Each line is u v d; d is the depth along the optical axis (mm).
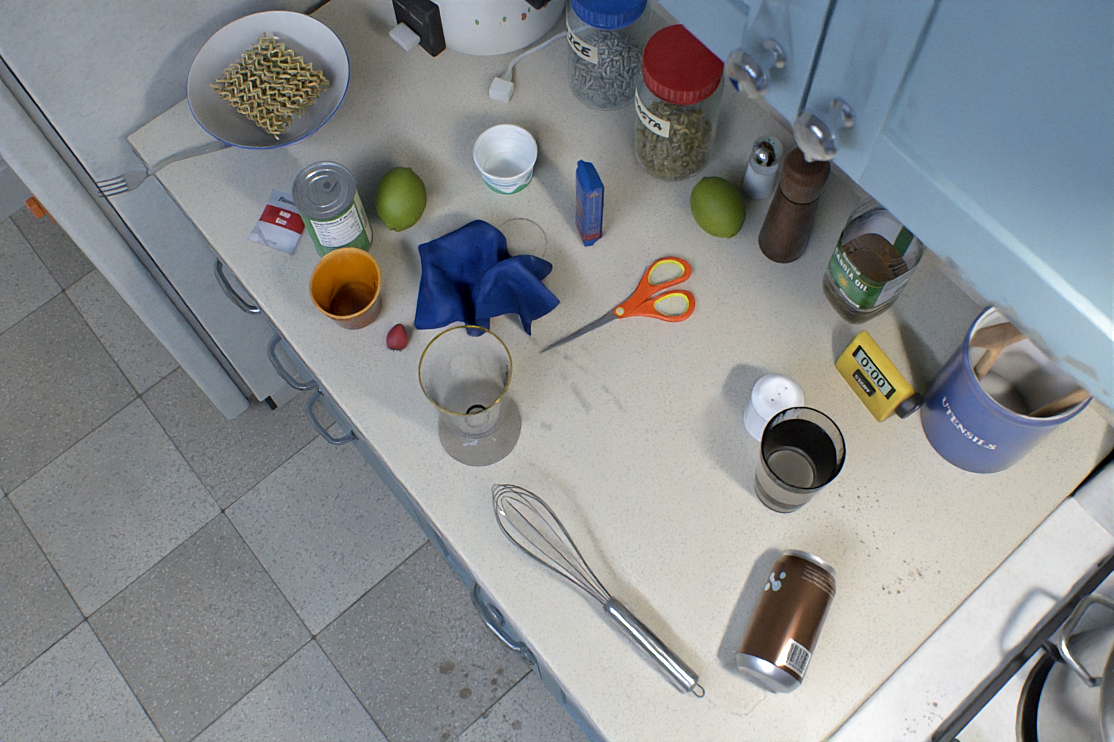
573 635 1083
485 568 1111
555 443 1161
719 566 1106
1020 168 587
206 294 1703
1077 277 603
